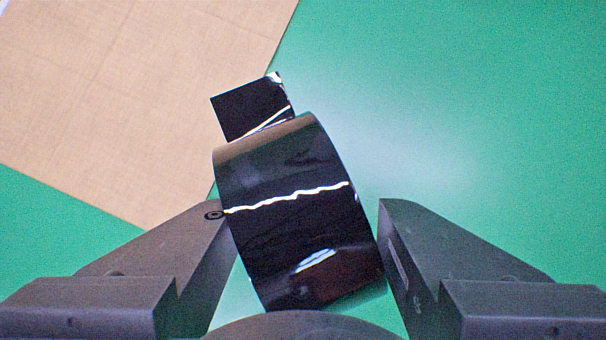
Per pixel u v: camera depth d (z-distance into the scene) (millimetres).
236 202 131
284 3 237
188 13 237
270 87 229
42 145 228
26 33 237
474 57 236
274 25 236
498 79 234
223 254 129
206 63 233
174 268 98
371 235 129
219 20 237
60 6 239
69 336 73
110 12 238
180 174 225
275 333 51
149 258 104
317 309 139
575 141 229
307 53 238
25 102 232
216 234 119
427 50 237
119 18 238
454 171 227
